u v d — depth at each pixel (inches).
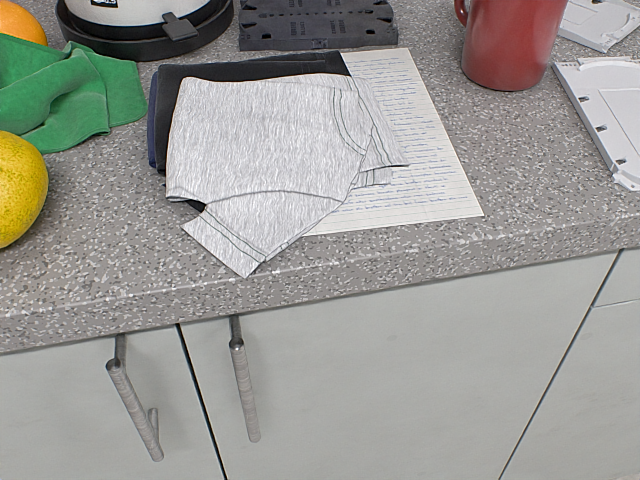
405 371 25.42
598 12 25.90
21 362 19.83
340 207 18.28
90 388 21.70
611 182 18.96
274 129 19.37
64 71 20.63
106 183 19.06
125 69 22.98
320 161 19.01
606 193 18.64
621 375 30.12
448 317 23.05
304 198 18.16
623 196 18.54
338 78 21.39
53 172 19.42
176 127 18.81
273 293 17.29
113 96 22.07
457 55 23.88
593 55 23.83
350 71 23.16
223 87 20.31
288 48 24.06
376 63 23.51
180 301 16.72
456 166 19.49
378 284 17.98
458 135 20.56
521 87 22.00
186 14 23.56
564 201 18.41
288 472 30.54
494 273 21.55
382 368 24.85
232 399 24.24
